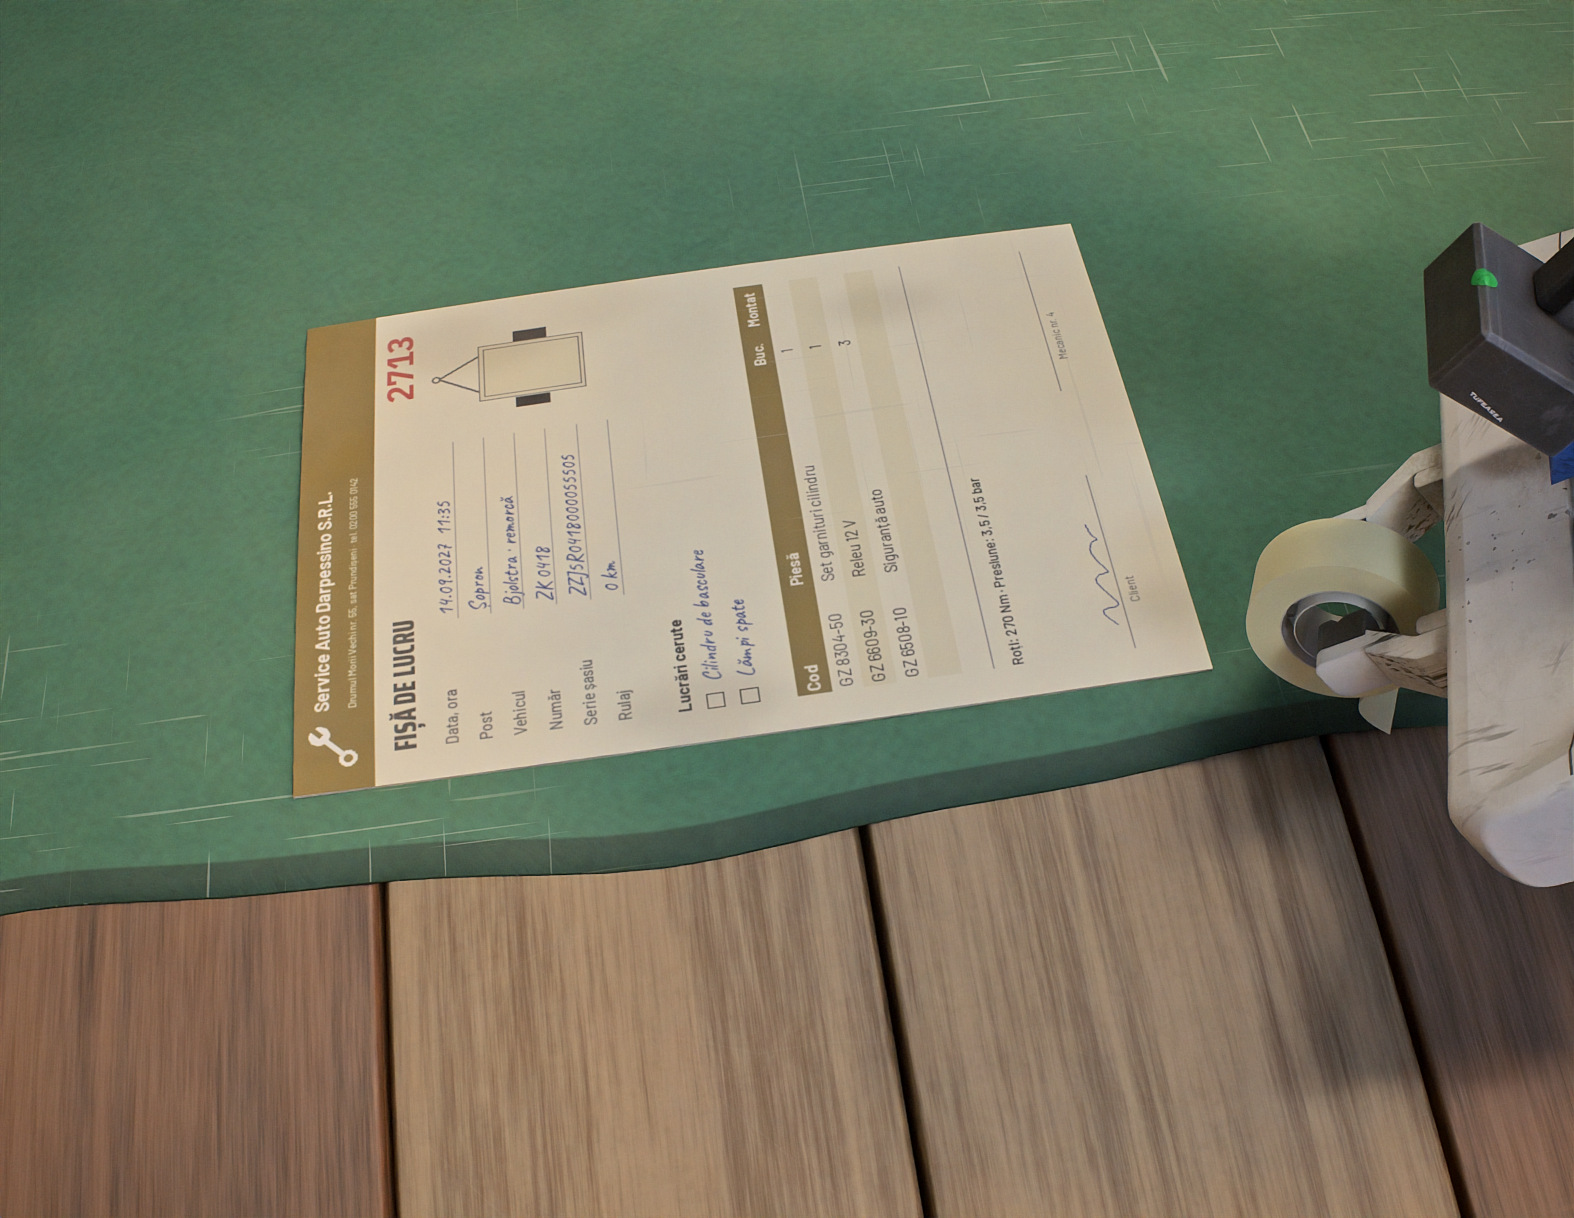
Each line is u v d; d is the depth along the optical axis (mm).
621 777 606
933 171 763
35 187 800
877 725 612
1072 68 798
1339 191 745
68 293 757
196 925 585
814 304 720
